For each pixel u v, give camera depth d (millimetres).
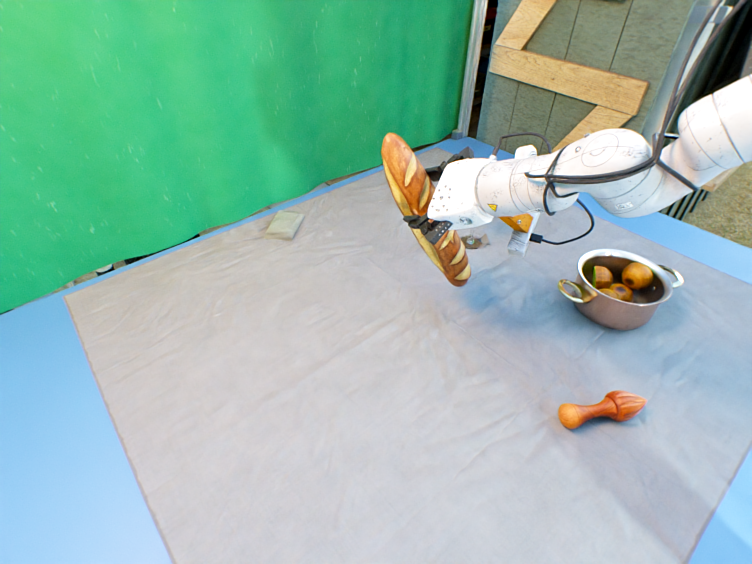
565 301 938
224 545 584
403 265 1033
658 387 771
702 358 819
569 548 580
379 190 1302
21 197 854
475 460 672
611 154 425
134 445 693
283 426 717
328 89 1183
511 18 1437
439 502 625
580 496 631
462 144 1547
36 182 862
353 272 1014
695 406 742
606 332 870
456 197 631
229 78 991
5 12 711
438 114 1499
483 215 617
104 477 655
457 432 707
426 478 651
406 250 1077
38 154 840
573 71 1343
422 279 990
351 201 1254
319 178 1318
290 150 1182
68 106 824
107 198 954
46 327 887
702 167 403
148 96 901
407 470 660
